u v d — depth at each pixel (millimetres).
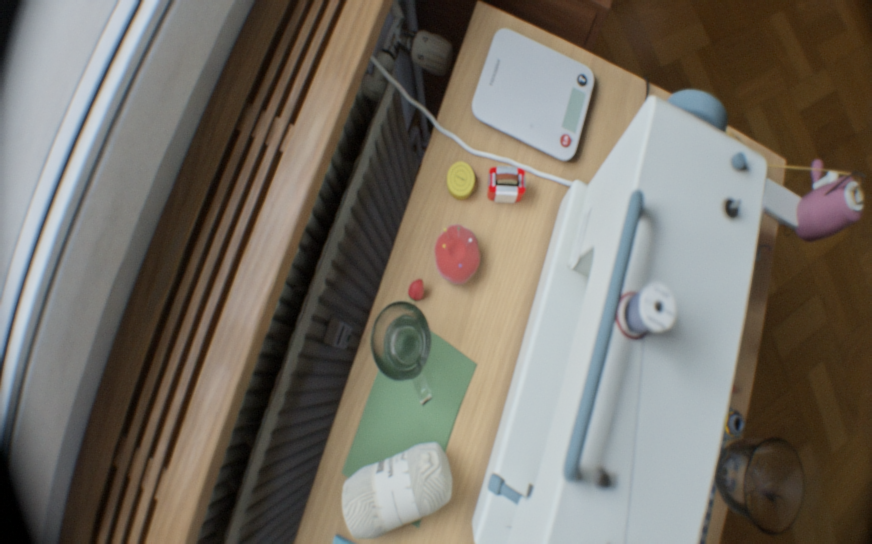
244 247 504
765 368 1344
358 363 623
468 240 619
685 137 371
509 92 680
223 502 691
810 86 1532
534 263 650
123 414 454
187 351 478
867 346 1353
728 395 332
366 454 601
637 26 1565
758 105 1513
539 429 526
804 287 1392
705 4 1588
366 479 539
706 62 1541
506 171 641
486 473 580
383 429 607
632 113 694
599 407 331
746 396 614
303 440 836
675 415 330
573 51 713
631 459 324
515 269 648
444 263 615
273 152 510
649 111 379
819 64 1551
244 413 689
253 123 517
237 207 501
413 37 780
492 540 504
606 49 1546
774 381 1336
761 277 646
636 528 315
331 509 588
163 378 476
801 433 1304
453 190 651
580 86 682
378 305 638
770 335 1363
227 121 517
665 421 329
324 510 587
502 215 663
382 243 1023
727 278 349
